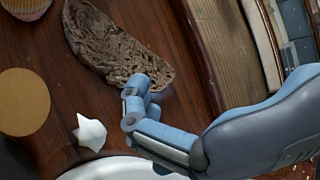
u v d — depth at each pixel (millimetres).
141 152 90
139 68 216
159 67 234
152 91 219
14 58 136
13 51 136
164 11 273
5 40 130
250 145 54
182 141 67
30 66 147
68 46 175
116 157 187
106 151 190
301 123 51
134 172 167
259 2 1959
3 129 88
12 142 113
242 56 2001
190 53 296
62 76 169
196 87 298
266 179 1479
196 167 62
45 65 158
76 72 179
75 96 176
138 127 79
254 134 54
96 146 167
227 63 1740
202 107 302
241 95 1860
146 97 121
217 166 57
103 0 207
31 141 140
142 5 246
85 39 178
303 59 2189
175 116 261
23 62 142
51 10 163
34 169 123
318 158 484
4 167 74
